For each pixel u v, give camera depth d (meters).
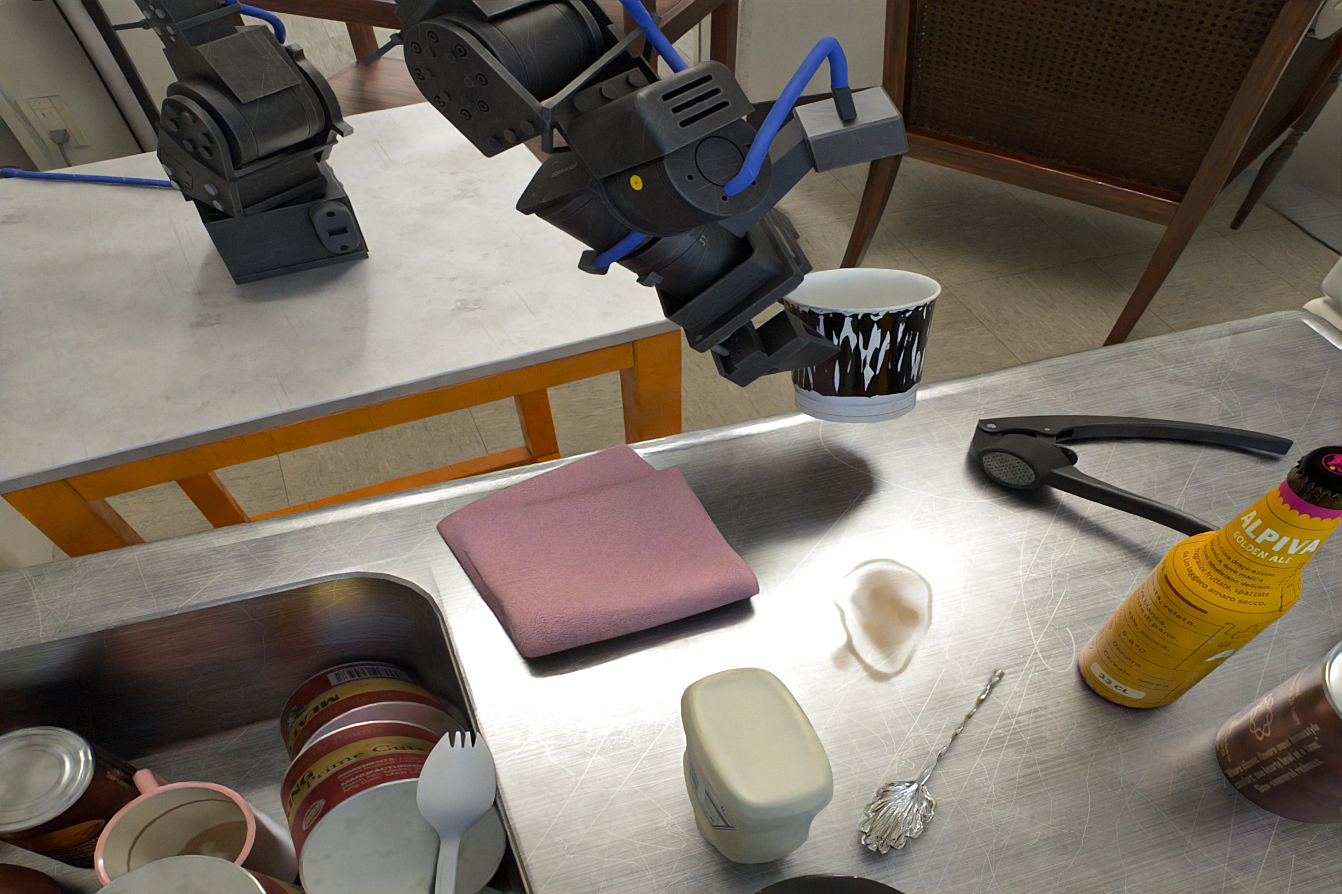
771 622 0.571
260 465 1.701
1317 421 0.681
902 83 1.710
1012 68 1.600
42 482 0.638
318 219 0.725
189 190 0.719
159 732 0.682
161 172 0.870
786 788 0.362
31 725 0.631
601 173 0.449
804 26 2.227
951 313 1.977
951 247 2.129
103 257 0.784
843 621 0.569
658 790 0.502
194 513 1.628
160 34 0.615
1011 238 2.151
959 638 0.563
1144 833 0.486
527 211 0.501
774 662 0.553
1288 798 0.471
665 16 1.777
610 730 0.525
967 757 0.514
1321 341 0.739
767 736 0.377
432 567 0.598
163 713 0.664
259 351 0.705
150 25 0.615
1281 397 0.698
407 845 0.496
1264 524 0.394
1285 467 0.652
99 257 0.784
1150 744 0.518
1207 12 1.355
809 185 2.297
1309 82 1.822
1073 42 1.498
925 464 0.655
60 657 0.582
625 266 0.519
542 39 0.448
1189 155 1.613
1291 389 0.703
